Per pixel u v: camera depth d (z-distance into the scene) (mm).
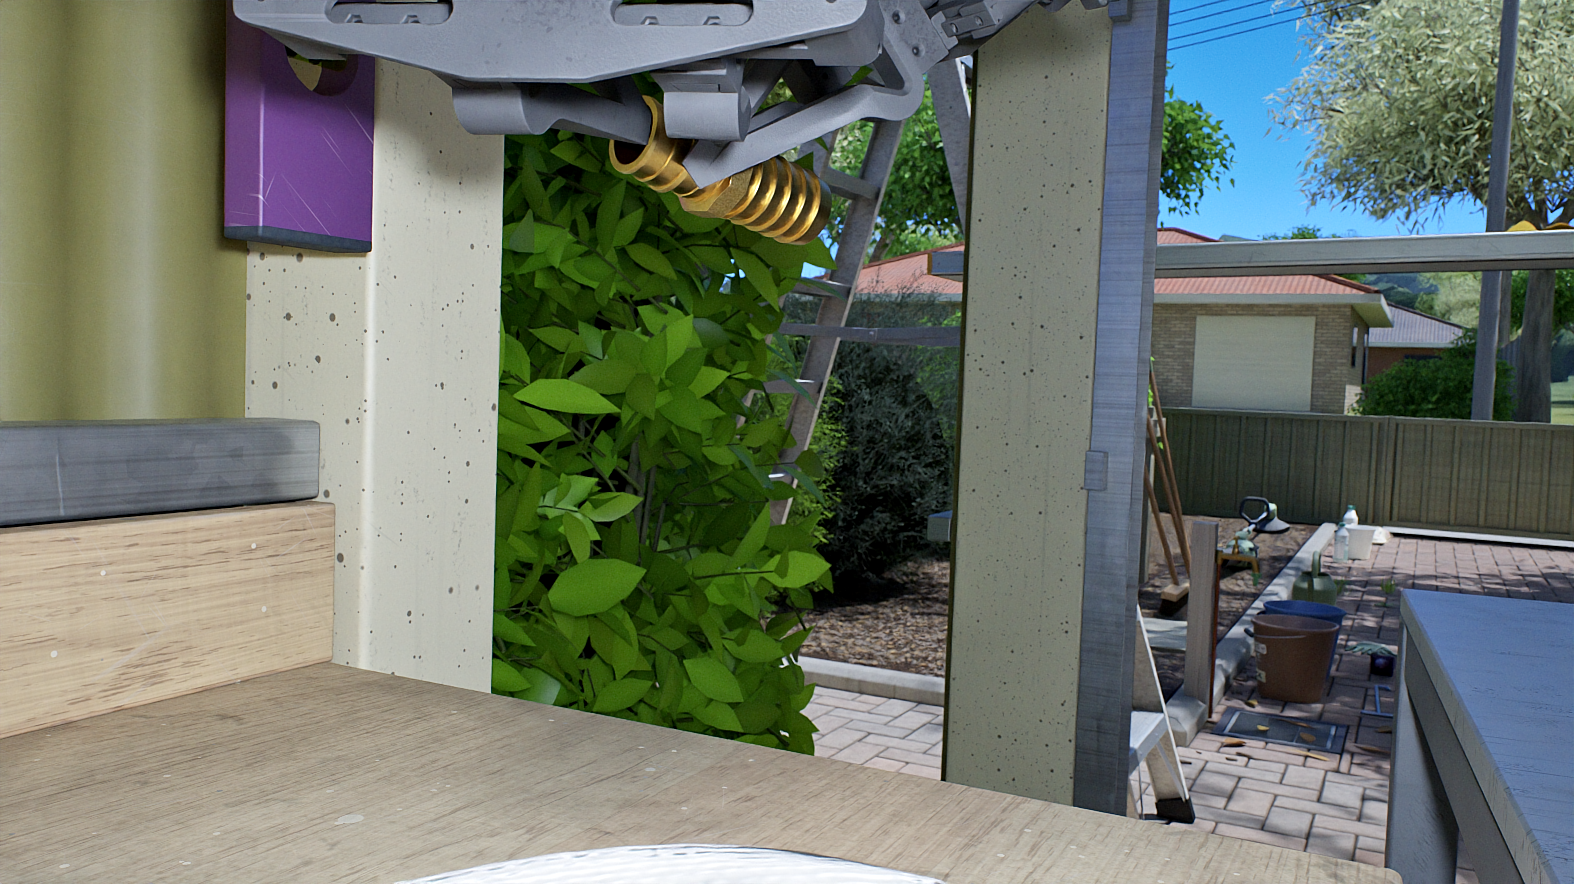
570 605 1270
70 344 570
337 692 564
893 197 21261
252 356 658
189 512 559
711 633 1618
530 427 1151
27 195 539
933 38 396
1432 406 22186
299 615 602
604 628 1443
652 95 1476
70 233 567
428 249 650
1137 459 1666
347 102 551
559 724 526
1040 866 390
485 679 710
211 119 624
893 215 24356
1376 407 23686
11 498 496
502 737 505
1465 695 508
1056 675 1654
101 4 577
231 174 521
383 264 623
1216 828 2942
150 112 593
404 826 404
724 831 410
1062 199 1629
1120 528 1604
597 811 424
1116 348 1599
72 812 406
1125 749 1685
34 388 546
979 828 421
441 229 658
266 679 582
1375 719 4002
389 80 620
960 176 2747
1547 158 22201
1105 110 1601
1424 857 758
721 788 452
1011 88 1656
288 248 643
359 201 560
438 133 652
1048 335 1644
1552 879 317
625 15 284
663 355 1356
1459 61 21105
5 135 531
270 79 514
